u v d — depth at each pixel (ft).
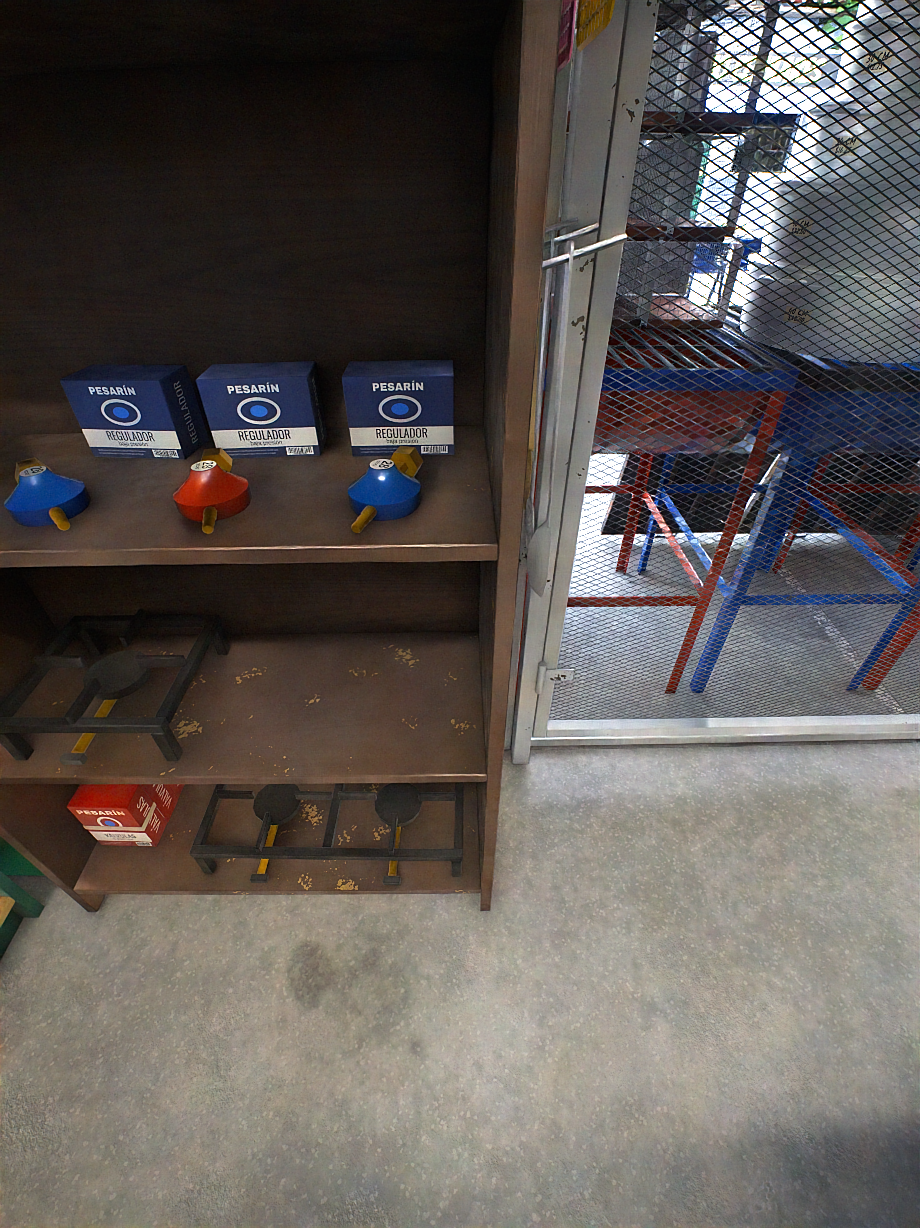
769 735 4.211
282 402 1.912
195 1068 2.713
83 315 1.981
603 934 3.201
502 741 2.172
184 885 3.117
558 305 2.104
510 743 4.186
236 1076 2.689
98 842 3.317
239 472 1.947
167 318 1.994
